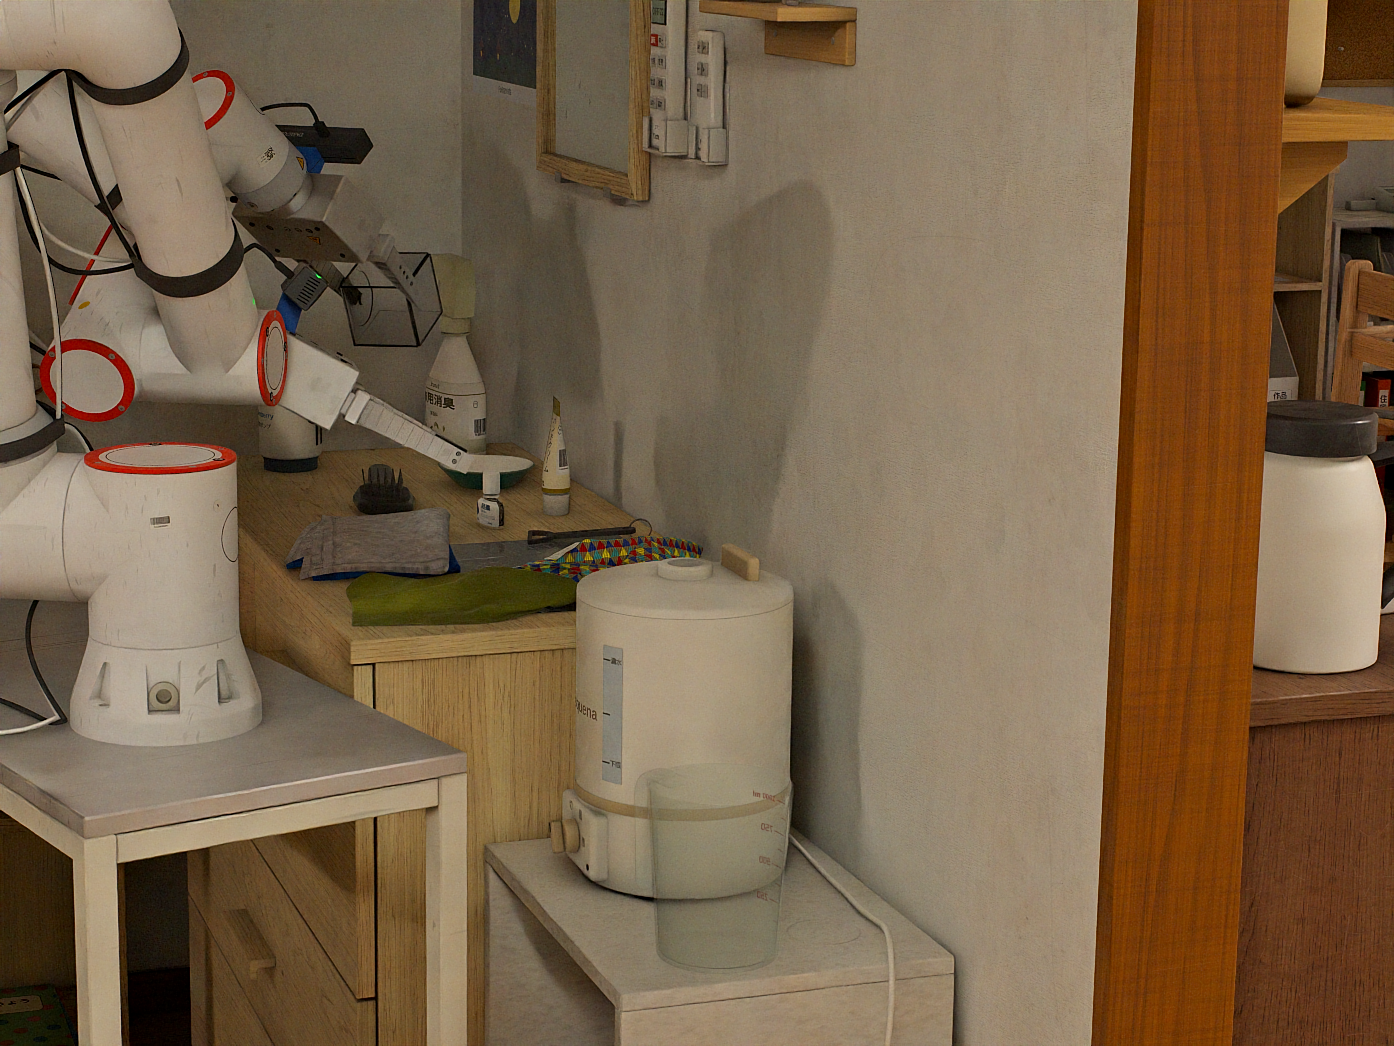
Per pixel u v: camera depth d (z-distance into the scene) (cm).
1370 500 238.2
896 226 257.9
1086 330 224.9
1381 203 755.5
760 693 260.7
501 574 286.8
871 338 264.6
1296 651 238.8
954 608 250.9
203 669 225.7
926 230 251.9
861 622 270.7
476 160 386.3
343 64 385.5
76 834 208.3
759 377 292.0
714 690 258.2
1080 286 225.5
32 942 392.5
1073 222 226.0
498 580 285.3
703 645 257.1
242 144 294.3
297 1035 306.7
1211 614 223.1
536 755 279.5
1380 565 240.3
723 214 299.1
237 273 232.8
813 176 275.5
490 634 275.0
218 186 226.4
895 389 260.2
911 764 261.6
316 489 339.6
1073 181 225.6
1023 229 234.2
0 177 217.4
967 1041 253.5
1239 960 236.6
